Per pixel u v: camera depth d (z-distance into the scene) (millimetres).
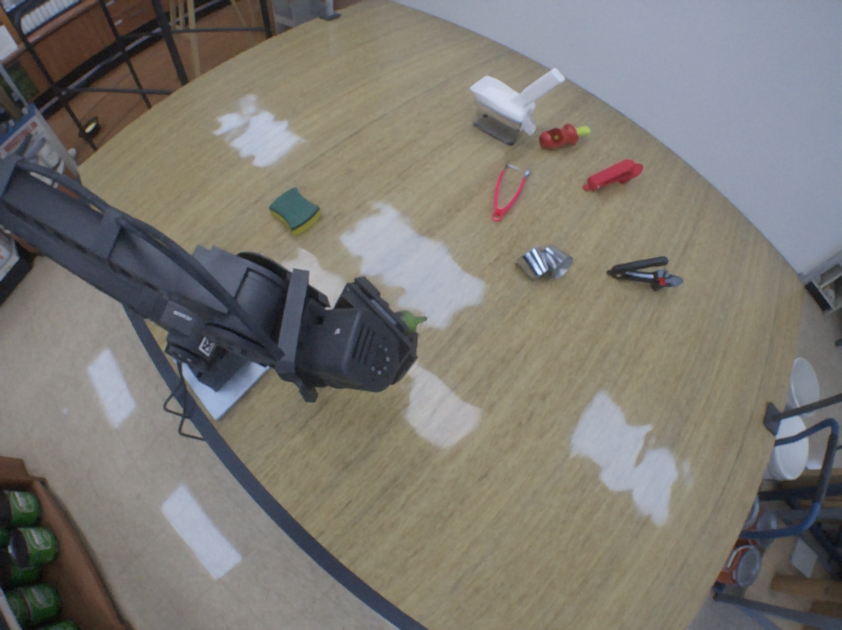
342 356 279
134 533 1054
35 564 712
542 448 575
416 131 836
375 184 758
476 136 846
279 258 671
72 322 1379
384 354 329
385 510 517
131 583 951
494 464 560
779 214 772
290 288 298
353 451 550
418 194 756
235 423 545
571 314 677
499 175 799
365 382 295
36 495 922
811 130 551
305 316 308
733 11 513
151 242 218
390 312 428
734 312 723
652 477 562
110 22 1127
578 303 688
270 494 509
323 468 534
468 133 848
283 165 765
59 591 771
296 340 282
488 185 783
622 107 964
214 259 267
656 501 543
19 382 1190
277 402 567
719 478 562
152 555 1032
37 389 1202
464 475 550
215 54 2377
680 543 509
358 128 827
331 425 563
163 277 249
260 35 2510
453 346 633
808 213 688
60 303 1407
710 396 633
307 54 970
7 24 1253
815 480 1069
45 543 793
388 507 520
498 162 816
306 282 304
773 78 552
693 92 758
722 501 542
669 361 656
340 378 296
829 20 351
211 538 1119
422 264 690
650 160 898
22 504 806
